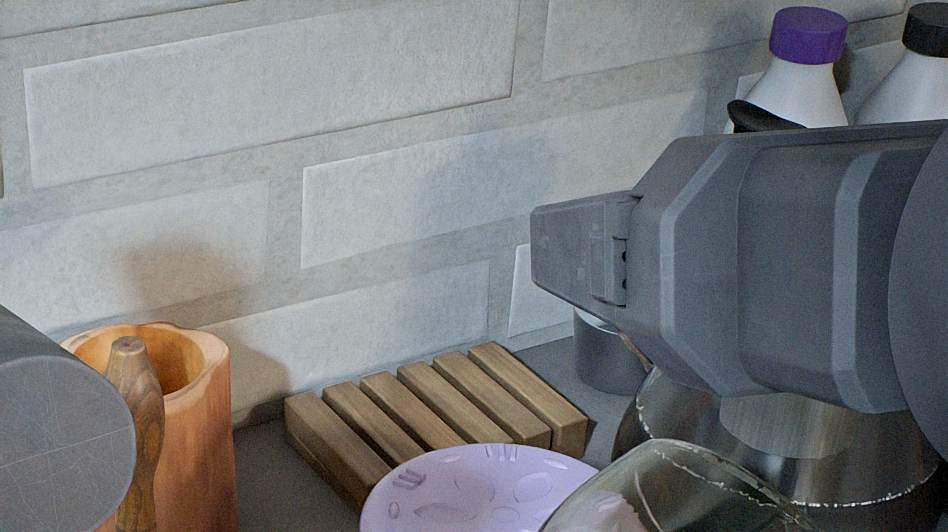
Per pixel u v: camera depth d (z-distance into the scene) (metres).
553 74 0.850
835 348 0.331
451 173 0.853
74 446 0.295
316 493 0.830
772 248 0.347
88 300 0.788
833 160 0.329
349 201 0.831
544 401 0.856
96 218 0.767
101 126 0.743
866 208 0.323
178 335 0.763
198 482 0.743
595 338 0.889
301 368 0.873
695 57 0.892
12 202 0.743
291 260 0.834
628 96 0.884
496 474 0.724
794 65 0.854
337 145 0.811
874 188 0.322
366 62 0.792
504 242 0.896
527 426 0.837
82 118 0.736
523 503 0.706
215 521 0.773
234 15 0.747
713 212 0.357
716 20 0.883
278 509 0.818
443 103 0.826
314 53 0.776
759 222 0.351
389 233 0.854
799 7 0.865
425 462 0.731
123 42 0.728
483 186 0.867
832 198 0.325
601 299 0.387
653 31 0.866
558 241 0.420
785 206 0.341
